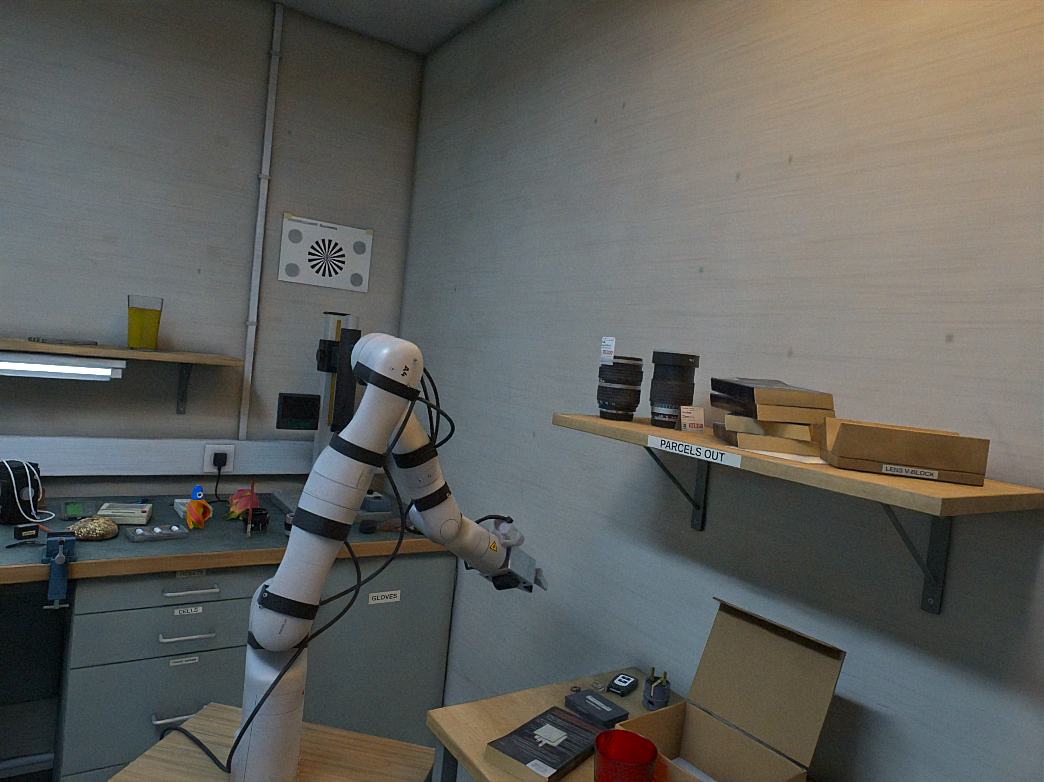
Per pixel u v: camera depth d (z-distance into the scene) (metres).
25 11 1.843
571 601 1.588
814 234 1.129
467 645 1.960
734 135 1.279
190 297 2.122
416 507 1.216
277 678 1.052
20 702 1.929
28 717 1.993
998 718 0.871
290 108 2.229
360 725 1.909
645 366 1.435
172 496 2.123
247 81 2.153
